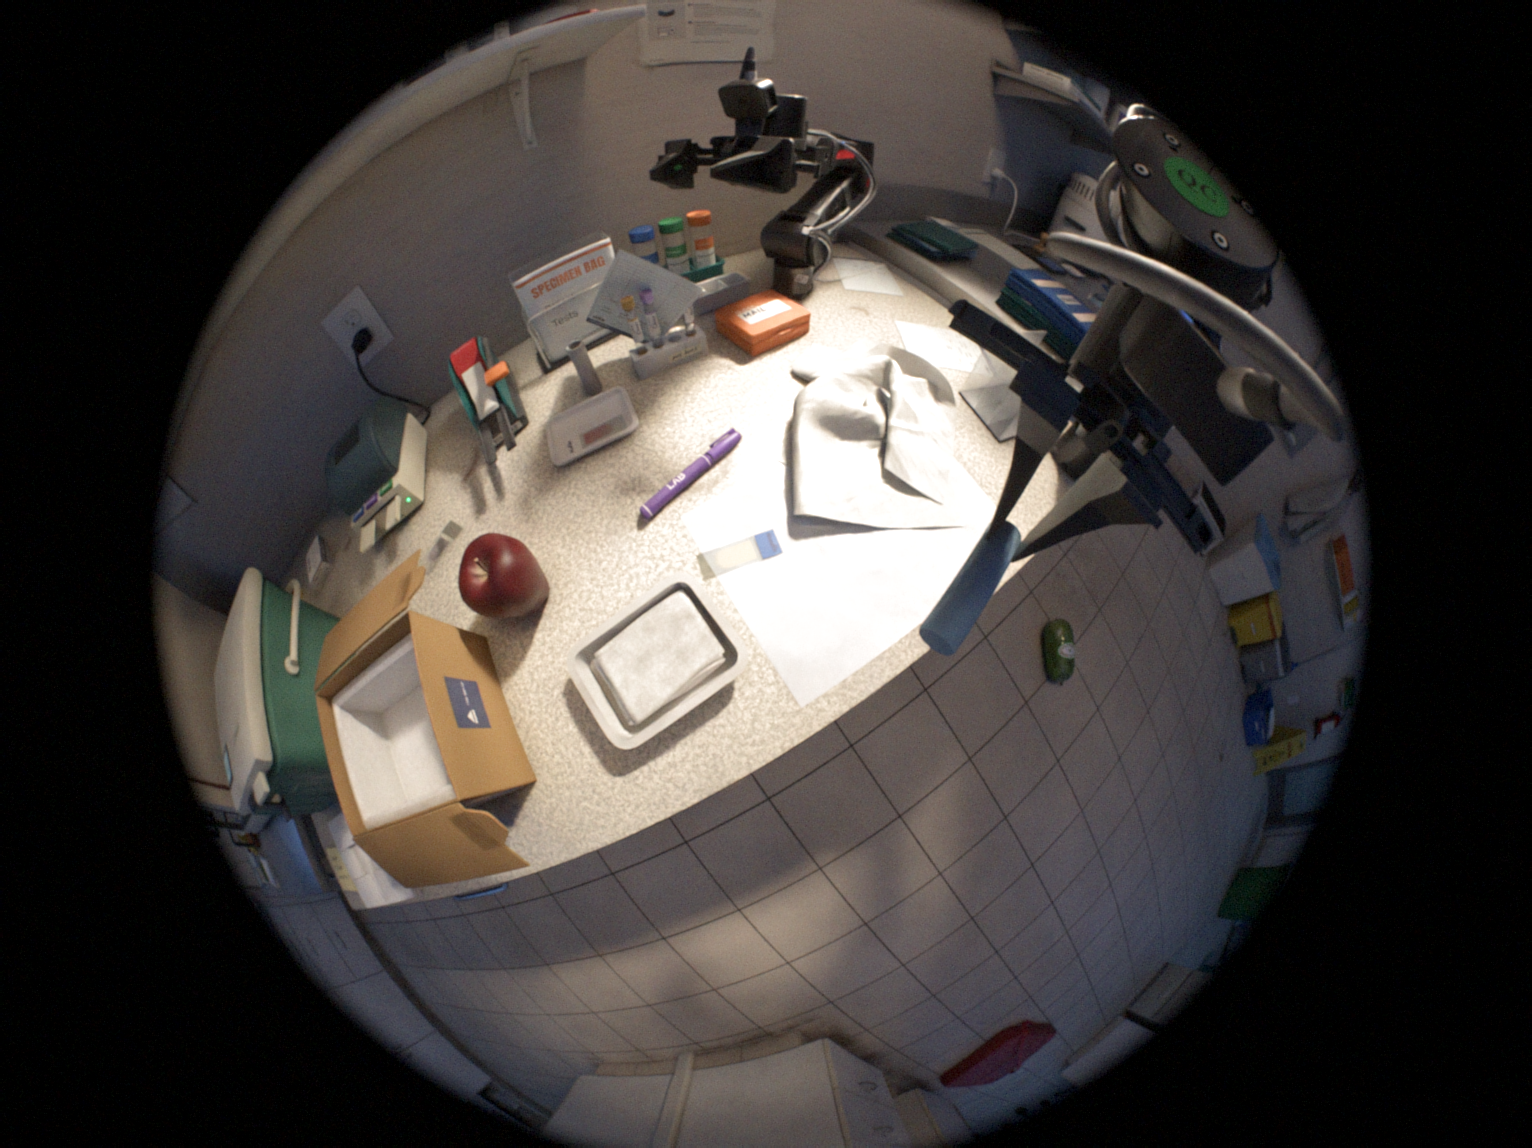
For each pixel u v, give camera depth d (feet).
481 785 0.665
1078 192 1.321
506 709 0.965
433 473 1.297
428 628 0.764
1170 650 3.638
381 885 0.595
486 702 0.882
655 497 1.163
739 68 0.598
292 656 0.565
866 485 1.183
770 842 3.172
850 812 3.268
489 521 1.201
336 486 0.883
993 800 3.213
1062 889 2.627
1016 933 2.477
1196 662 3.512
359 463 0.915
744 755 0.957
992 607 3.962
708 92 0.723
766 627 1.075
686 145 0.611
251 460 0.560
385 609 0.719
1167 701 3.367
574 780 0.918
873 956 2.598
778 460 1.257
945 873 2.950
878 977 2.461
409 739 0.864
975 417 1.355
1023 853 2.928
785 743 0.968
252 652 0.367
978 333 0.435
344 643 0.684
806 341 1.488
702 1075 1.416
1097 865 2.658
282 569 1.129
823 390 1.181
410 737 0.867
